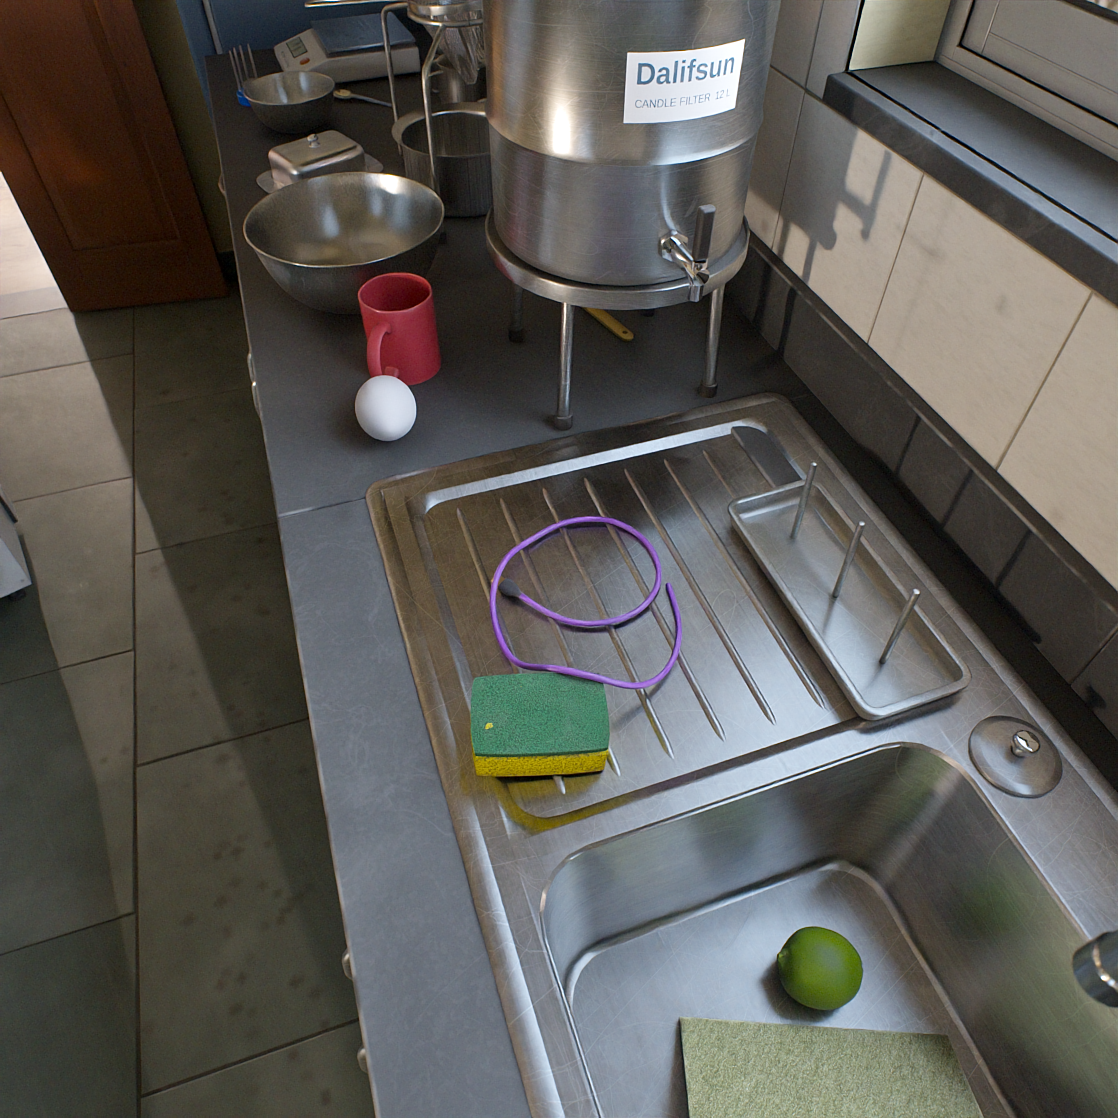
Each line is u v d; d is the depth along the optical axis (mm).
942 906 684
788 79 865
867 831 736
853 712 665
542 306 1052
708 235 666
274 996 1290
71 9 1992
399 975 531
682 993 706
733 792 613
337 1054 1238
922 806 677
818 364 908
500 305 1053
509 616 729
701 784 617
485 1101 486
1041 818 600
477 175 1160
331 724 653
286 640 1742
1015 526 690
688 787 616
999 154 658
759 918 747
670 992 706
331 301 978
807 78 835
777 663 697
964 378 729
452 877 573
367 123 1438
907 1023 690
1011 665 691
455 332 1013
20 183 2254
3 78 2071
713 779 620
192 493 2035
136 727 1606
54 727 1603
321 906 1382
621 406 918
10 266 2755
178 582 1846
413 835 593
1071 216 589
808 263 909
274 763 1555
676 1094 657
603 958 724
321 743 642
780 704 670
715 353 889
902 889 735
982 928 641
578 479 846
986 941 640
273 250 1049
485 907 556
